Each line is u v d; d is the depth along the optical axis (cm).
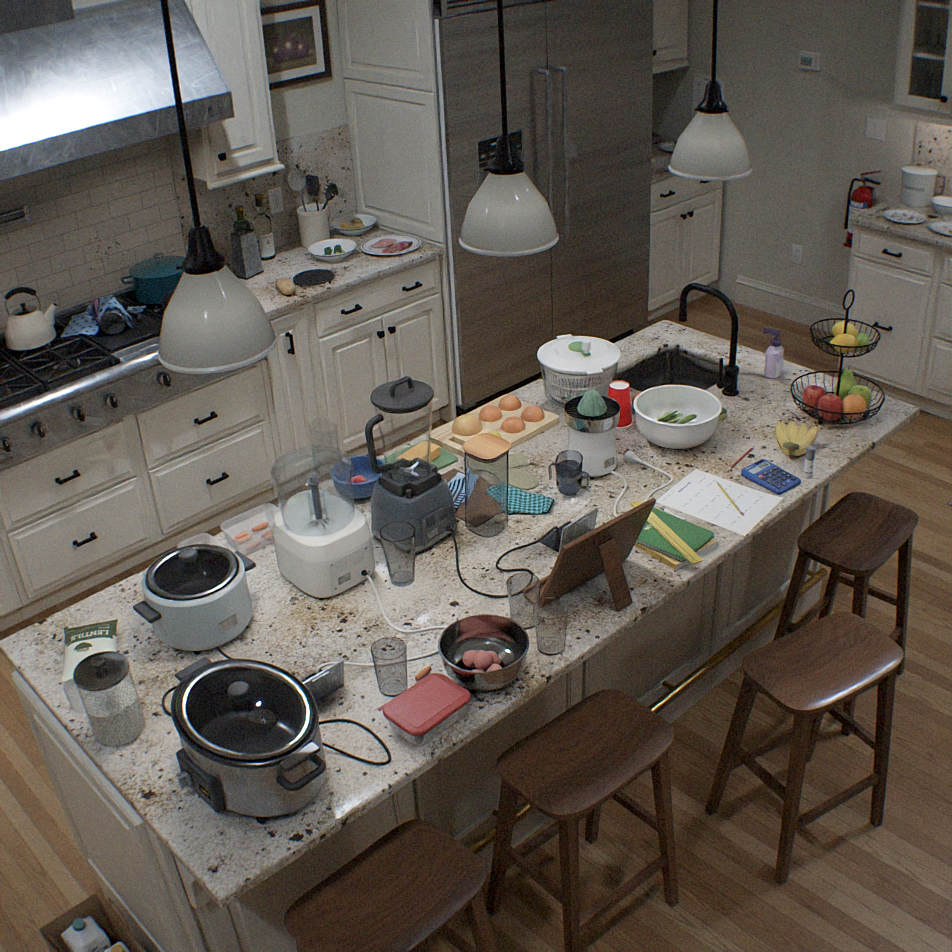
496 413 340.4
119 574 441.2
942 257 477.4
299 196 498.3
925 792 319.2
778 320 625.0
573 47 488.5
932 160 519.7
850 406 326.0
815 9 534.5
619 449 325.7
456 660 245.9
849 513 339.8
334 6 474.7
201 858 201.5
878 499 344.8
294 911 222.5
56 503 399.3
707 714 356.1
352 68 484.3
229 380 435.3
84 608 271.2
